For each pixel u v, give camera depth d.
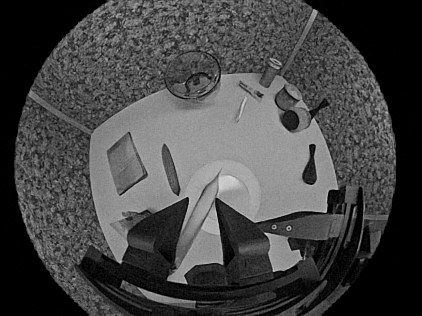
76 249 0.111
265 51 0.309
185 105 0.422
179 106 0.422
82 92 0.187
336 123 0.272
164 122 0.407
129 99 0.402
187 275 0.278
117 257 0.286
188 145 0.387
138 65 0.260
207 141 0.389
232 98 0.430
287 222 0.060
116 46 0.126
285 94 0.337
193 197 0.335
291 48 0.241
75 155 0.281
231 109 0.417
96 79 0.193
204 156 0.379
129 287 0.205
